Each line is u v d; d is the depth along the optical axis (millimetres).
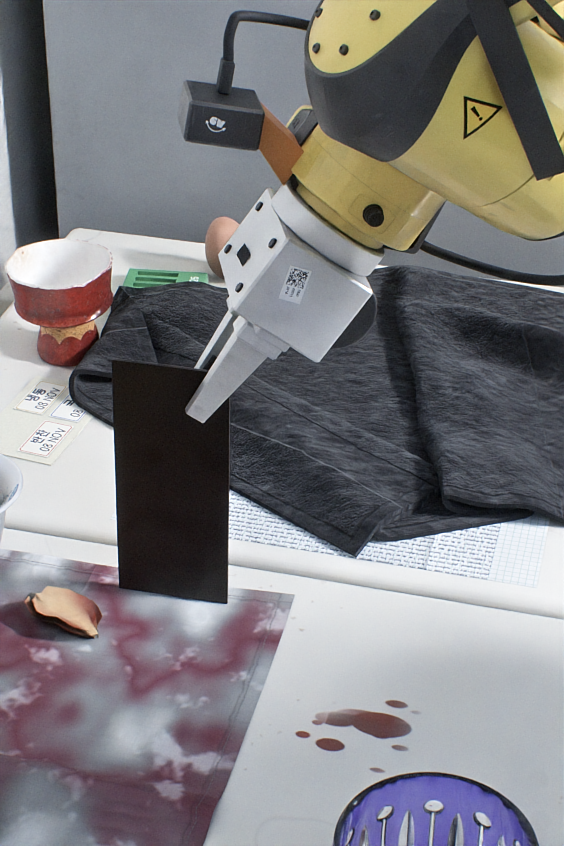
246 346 963
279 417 1238
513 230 859
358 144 795
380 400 1285
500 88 772
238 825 917
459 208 1493
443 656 1038
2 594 1084
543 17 714
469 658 1036
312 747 969
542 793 939
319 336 943
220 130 900
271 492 1177
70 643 1044
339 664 1030
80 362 1301
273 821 919
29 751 961
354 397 1288
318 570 1115
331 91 782
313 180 913
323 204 924
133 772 948
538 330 1322
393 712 994
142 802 922
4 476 1075
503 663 1033
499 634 1056
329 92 783
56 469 1209
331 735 977
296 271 922
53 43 1508
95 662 1029
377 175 902
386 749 968
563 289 1451
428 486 1173
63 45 1506
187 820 914
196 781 943
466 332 1355
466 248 1512
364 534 1126
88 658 1032
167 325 1346
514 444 1220
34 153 1660
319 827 916
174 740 971
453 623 1065
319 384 1304
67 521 1155
